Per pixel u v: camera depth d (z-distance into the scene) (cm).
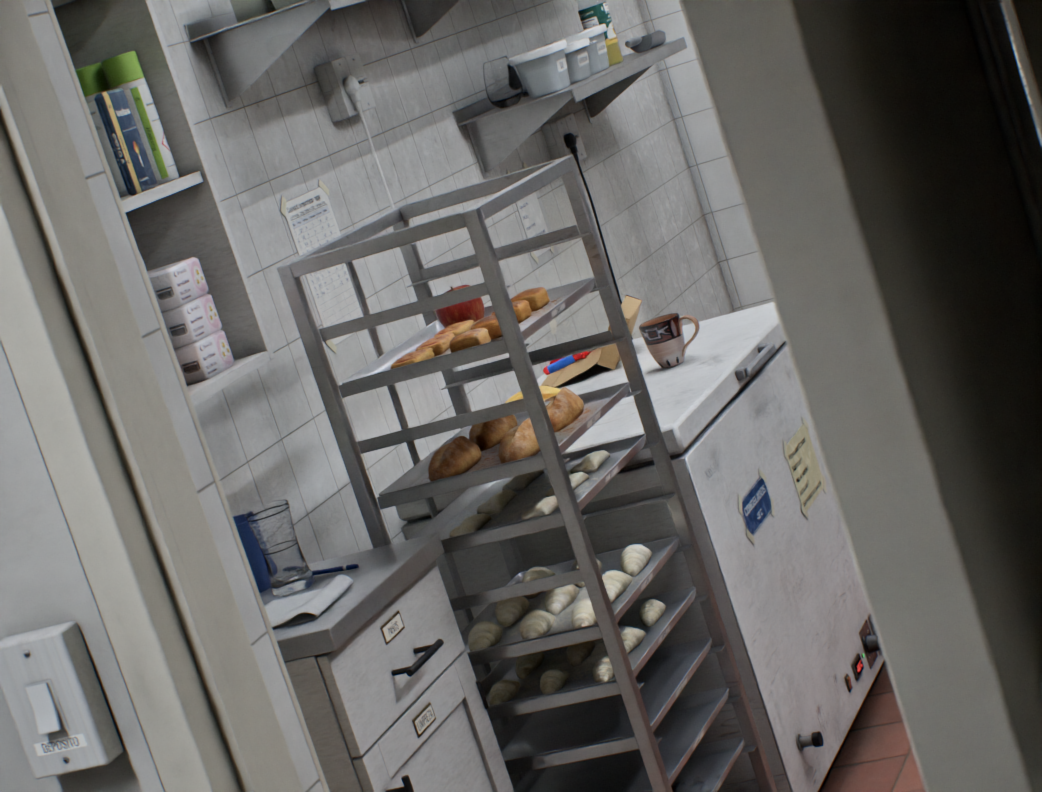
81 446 196.2
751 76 87.7
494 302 385.7
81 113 216.2
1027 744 93.1
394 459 489.5
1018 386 128.8
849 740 506.3
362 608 364.7
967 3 152.6
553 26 640.4
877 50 111.9
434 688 385.1
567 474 391.4
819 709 479.8
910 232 107.0
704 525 444.6
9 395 197.1
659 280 670.3
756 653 452.4
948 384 97.9
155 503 201.0
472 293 389.2
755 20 87.2
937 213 116.7
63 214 200.9
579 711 429.9
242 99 466.3
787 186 88.4
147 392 206.3
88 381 198.3
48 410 196.3
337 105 499.5
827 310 89.1
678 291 683.3
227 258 393.2
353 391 400.6
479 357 391.7
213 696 203.2
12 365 196.3
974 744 91.6
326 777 360.3
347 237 418.2
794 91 87.5
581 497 408.6
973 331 117.8
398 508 464.1
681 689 421.6
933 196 116.9
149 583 199.4
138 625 198.8
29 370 195.9
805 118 87.6
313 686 357.0
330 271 483.0
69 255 198.0
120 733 202.1
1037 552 118.9
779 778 452.9
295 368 459.7
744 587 455.3
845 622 511.1
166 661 199.0
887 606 91.2
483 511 420.3
